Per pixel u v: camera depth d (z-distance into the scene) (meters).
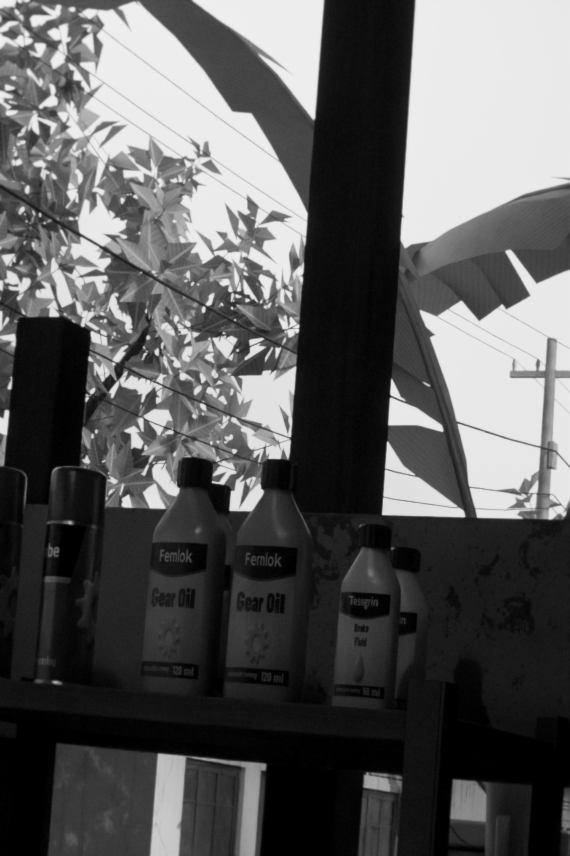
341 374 2.089
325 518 1.946
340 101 2.138
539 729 1.806
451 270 5.132
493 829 3.109
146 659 1.714
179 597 1.705
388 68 2.127
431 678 1.874
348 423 2.077
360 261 2.099
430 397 3.294
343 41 2.147
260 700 1.659
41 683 1.692
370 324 2.089
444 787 1.534
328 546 1.940
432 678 1.874
